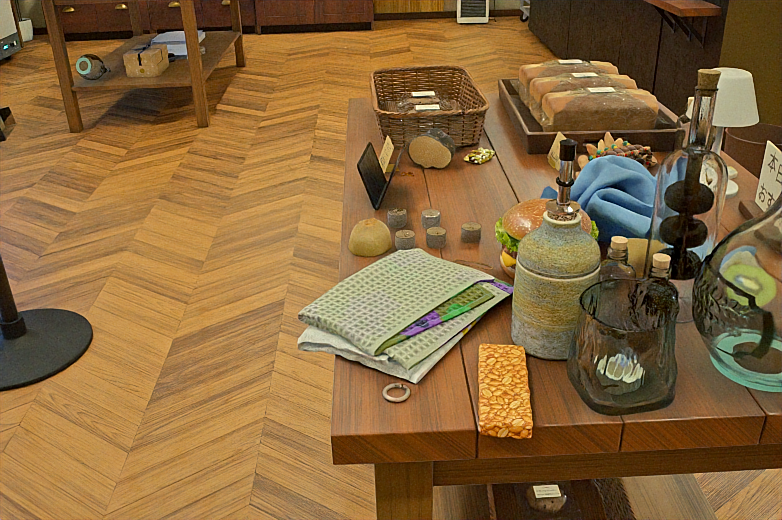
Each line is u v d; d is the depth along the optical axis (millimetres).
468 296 779
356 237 909
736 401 643
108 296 2332
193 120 4011
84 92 4637
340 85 4581
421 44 5607
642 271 821
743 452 713
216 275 2436
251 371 1957
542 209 824
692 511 1202
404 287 787
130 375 1955
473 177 1132
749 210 965
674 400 648
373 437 623
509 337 743
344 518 1500
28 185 3220
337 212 2861
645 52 3363
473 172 1151
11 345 2021
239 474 1619
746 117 976
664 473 721
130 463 1657
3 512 1533
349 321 729
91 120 4078
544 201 843
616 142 1143
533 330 697
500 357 688
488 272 864
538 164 1174
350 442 625
